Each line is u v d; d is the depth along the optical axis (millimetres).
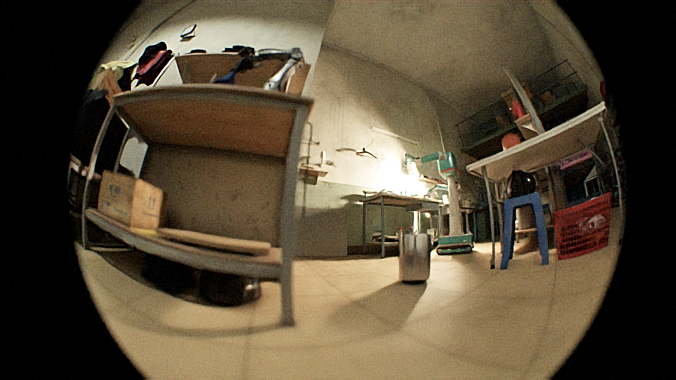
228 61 791
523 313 220
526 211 1091
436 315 422
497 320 262
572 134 364
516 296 339
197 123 603
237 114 603
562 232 414
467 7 1748
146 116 412
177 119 531
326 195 2610
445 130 4614
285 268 432
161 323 139
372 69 3960
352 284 904
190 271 482
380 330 381
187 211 748
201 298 384
